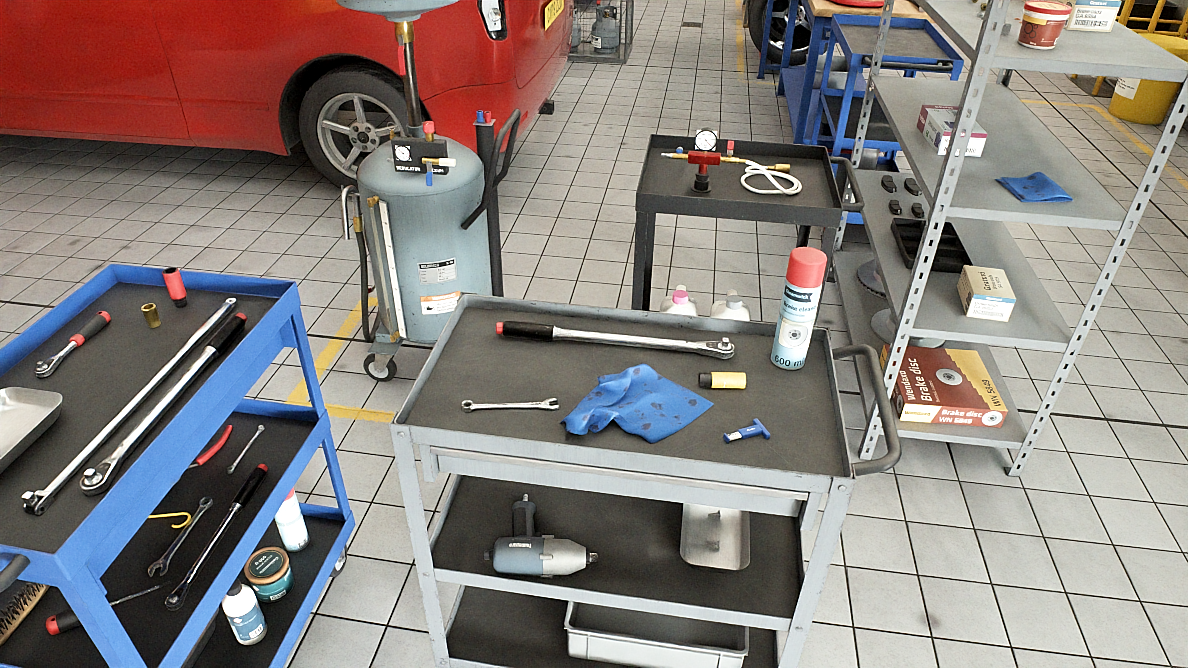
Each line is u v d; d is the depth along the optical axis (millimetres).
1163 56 1737
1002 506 2275
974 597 2011
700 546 1575
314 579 1882
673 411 1359
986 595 2016
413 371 2801
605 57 6039
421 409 1361
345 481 2348
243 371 1436
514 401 1381
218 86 3685
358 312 3117
